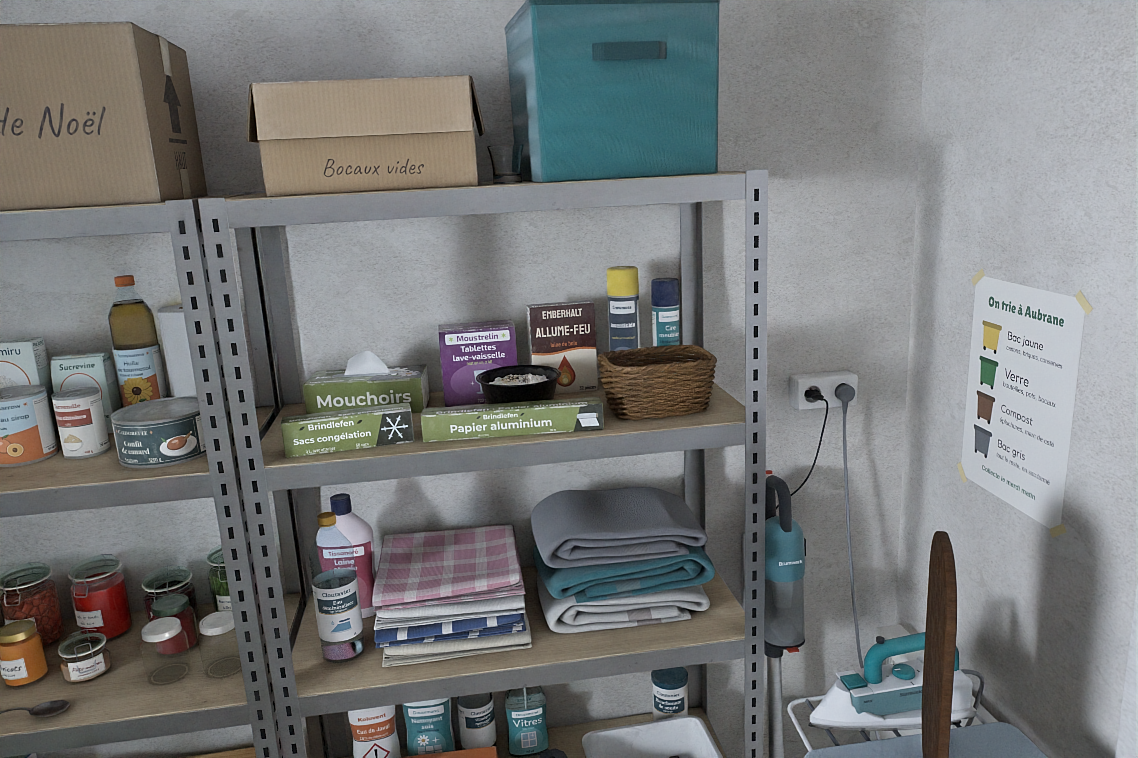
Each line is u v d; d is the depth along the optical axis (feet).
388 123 4.363
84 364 5.153
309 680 5.008
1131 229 4.231
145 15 5.101
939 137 5.781
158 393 5.252
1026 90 4.895
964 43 5.425
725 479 6.424
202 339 4.300
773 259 6.069
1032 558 5.189
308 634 5.508
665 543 5.336
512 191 4.369
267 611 4.699
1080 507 4.746
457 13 5.363
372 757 6.080
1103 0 4.285
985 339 5.460
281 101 4.291
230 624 5.060
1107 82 4.304
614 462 6.253
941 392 6.015
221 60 5.222
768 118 5.823
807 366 6.307
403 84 4.361
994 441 5.456
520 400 5.025
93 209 4.087
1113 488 4.492
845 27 5.756
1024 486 5.201
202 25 5.160
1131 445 4.347
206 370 4.339
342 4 5.251
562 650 5.188
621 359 5.341
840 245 6.121
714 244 5.976
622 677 6.698
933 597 4.167
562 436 4.780
